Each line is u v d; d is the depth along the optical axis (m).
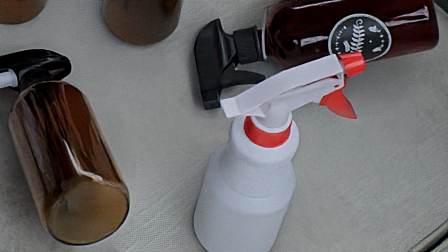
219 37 1.218
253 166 1.002
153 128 1.192
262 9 1.270
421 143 1.190
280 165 1.001
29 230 1.130
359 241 1.135
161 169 1.168
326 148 1.185
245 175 1.021
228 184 1.040
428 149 1.187
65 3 1.268
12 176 1.161
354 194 1.160
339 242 1.134
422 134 1.196
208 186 1.060
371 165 1.176
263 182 1.022
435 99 1.219
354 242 1.134
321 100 0.978
